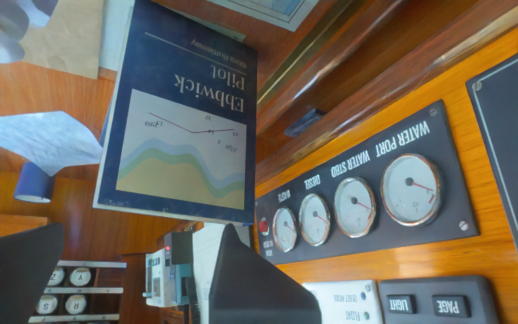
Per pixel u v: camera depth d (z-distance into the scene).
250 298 0.067
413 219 0.233
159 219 1.105
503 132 0.185
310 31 0.442
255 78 0.457
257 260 0.091
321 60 0.485
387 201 0.251
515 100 0.180
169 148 0.354
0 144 0.779
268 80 0.546
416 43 0.464
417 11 0.411
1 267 0.106
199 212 0.354
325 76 0.486
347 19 0.422
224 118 0.407
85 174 0.984
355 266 0.288
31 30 0.435
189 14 0.416
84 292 0.860
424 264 0.229
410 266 0.238
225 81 0.424
